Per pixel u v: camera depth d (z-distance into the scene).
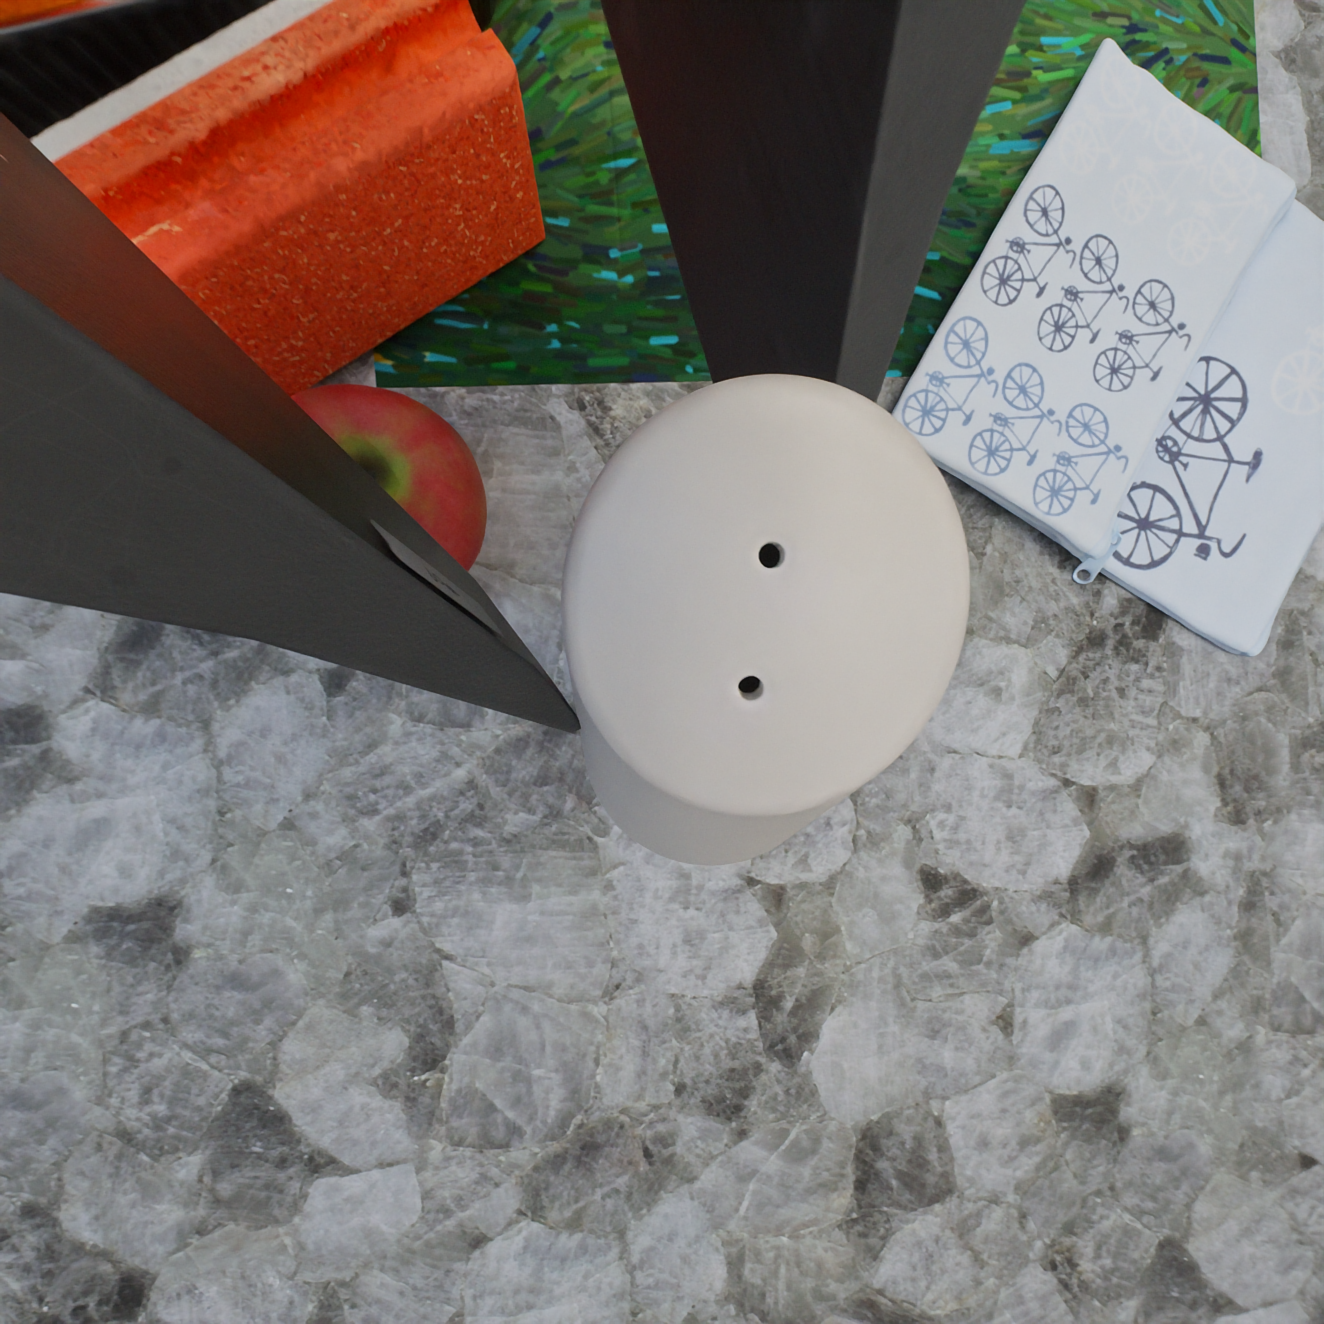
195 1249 0.221
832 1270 0.248
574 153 0.231
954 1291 0.254
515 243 0.219
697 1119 0.241
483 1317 0.233
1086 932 0.259
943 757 0.251
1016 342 0.236
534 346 0.231
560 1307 0.236
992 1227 0.255
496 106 0.167
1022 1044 0.256
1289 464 0.255
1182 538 0.253
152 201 0.159
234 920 0.221
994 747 0.253
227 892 0.221
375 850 0.227
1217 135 0.241
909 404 0.231
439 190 0.179
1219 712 0.265
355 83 0.164
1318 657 0.270
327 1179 0.226
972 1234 0.255
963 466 0.232
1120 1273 0.262
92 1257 0.217
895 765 0.249
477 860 0.231
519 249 0.223
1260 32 0.263
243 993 0.222
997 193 0.250
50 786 0.214
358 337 0.212
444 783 0.229
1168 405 0.244
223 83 0.153
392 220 0.178
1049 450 0.236
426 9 0.160
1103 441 0.238
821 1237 0.247
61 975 0.215
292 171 0.155
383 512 0.053
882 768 0.050
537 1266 0.235
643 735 0.050
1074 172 0.235
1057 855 0.257
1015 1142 0.256
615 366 0.234
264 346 0.190
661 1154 0.240
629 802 0.072
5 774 0.213
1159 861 0.262
